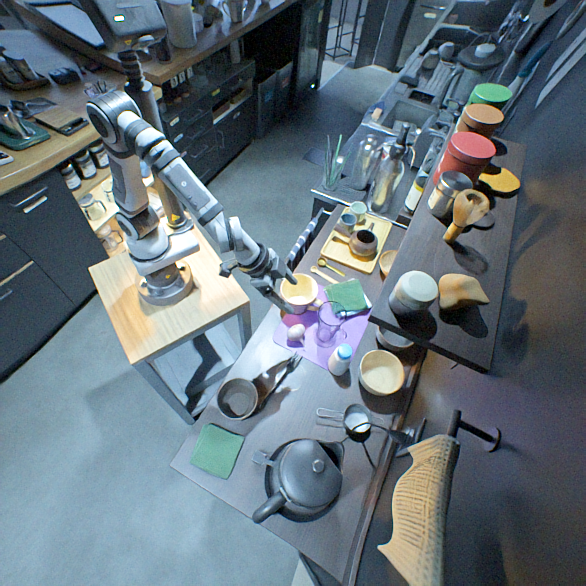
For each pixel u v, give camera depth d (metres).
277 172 2.745
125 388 1.709
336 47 3.917
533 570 0.313
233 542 1.381
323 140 3.038
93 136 1.460
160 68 1.696
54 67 1.689
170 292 0.997
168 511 1.426
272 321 1.023
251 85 2.526
